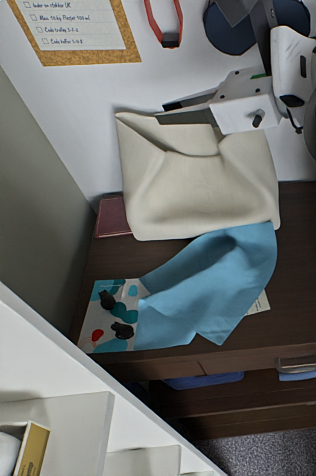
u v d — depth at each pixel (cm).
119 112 77.1
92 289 77.1
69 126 78.2
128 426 62.1
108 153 84.3
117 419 58.6
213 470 101.2
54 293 76.8
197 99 53.3
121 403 53.2
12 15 62.0
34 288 70.8
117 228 85.1
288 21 63.7
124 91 73.8
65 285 80.9
